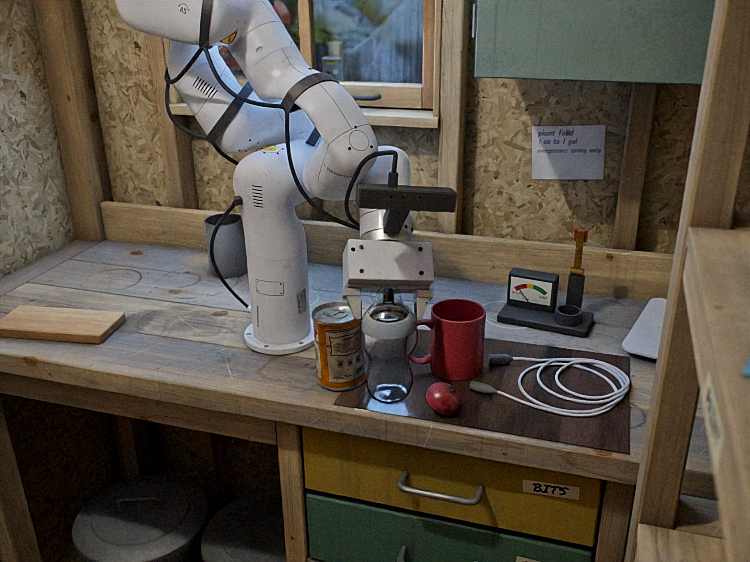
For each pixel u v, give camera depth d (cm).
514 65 105.6
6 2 140.9
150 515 157.1
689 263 64.5
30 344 121.4
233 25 99.4
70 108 153.9
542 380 108.8
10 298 138.2
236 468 194.2
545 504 101.7
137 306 134.3
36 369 117.8
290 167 101.5
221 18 97.2
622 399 103.9
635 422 99.1
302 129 116.2
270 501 161.1
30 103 149.5
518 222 144.8
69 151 158.2
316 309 107.3
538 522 103.2
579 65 103.0
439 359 108.8
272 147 110.7
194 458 197.5
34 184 153.1
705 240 63.0
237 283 143.3
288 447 111.9
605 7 99.2
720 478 40.5
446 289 139.5
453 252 142.3
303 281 116.3
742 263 58.3
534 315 125.7
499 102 136.9
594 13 99.9
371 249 101.1
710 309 50.8
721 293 53.2
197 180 163.3
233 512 158.3
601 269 134.7
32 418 160.2
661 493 78.0
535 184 140.8
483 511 105.4
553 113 134.7
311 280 144.2
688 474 90.0
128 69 157.8
